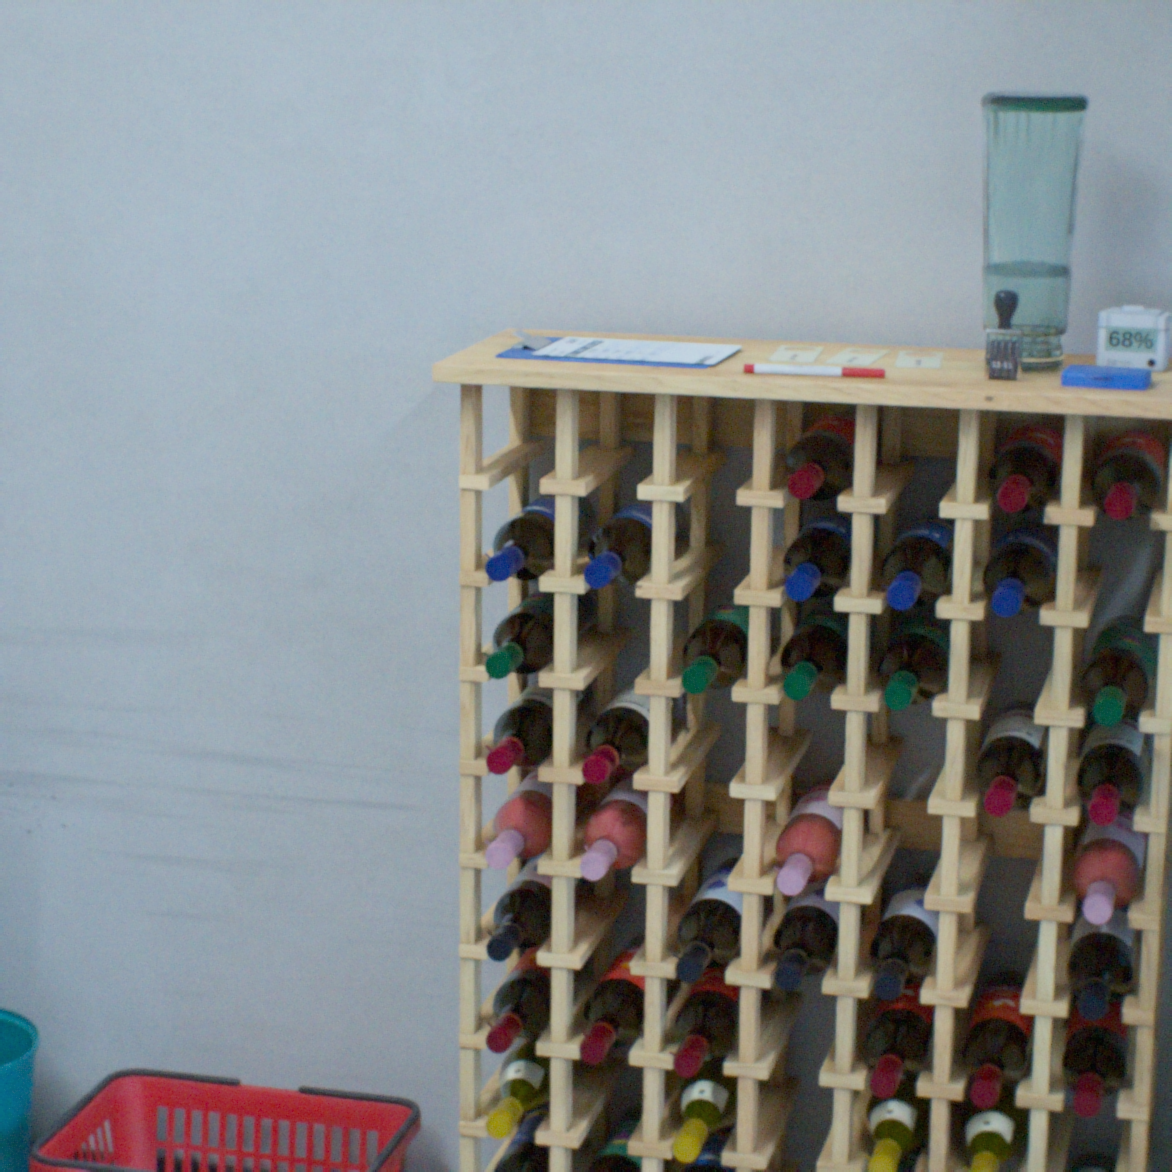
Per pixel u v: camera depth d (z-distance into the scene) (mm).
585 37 3312
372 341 3459
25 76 3494
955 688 3098
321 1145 3720
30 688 3678
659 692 3179
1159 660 3036
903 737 3373
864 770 3175
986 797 3046
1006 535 3178
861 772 3152
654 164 3325
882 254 3282
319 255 3451
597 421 3384
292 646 3574
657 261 3350
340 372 3478
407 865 3601
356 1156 3711
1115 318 3110
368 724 3572
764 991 3478
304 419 3503
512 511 3397
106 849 3702
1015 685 3356
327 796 3608
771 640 3369
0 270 3559
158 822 3675
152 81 3455
